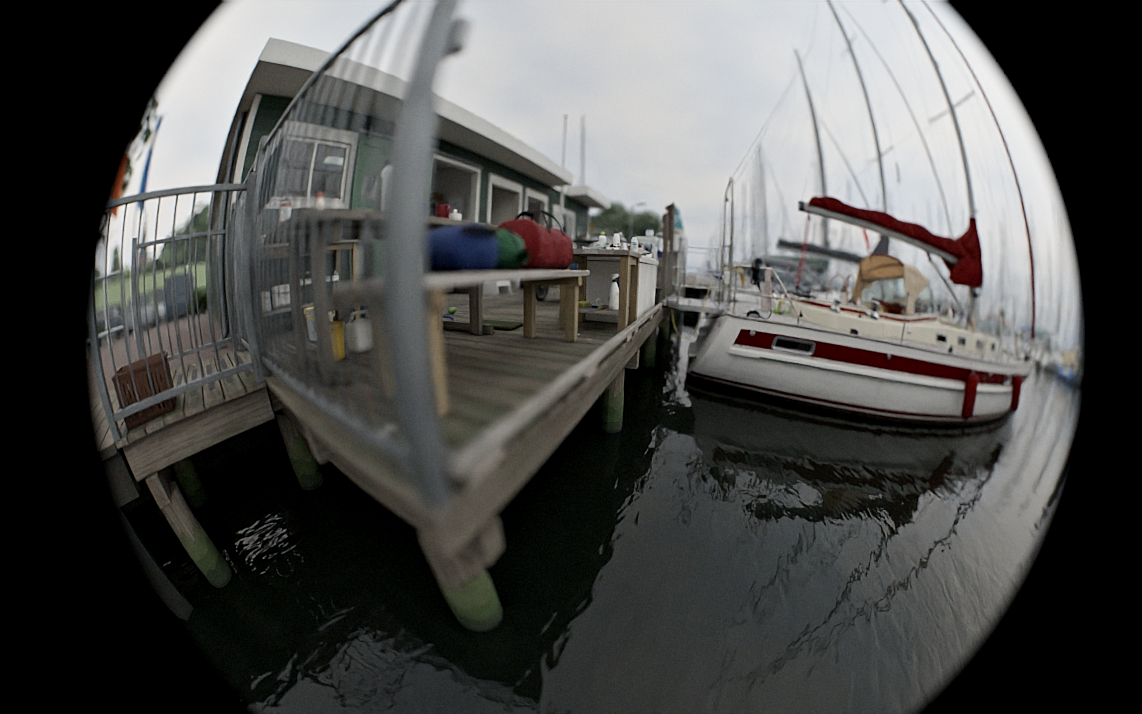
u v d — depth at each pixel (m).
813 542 1.338
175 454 0.405
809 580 1.069
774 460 2.323
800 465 2.187
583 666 0.812
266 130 1.302
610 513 1.859
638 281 2.487
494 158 4.888
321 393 0.981
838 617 0.751
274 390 0.938
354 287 0.778
